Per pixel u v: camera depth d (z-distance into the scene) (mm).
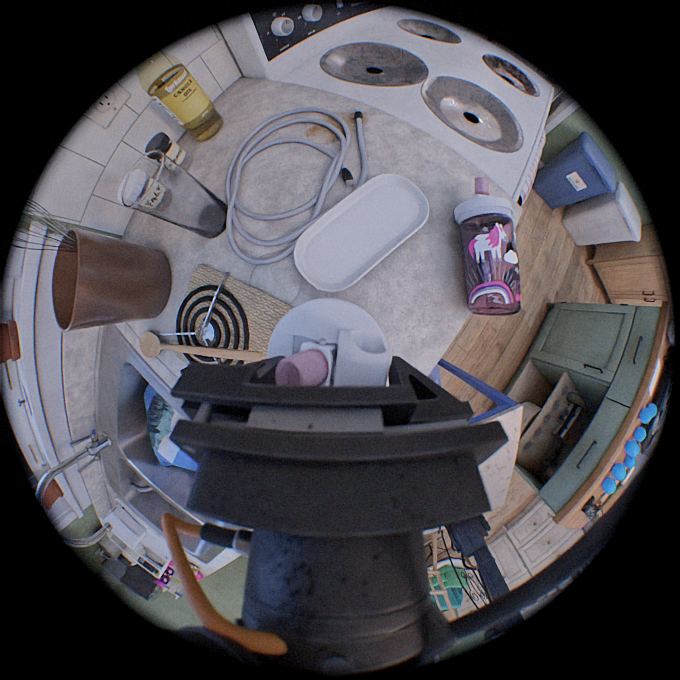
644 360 268
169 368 297
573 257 968
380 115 212
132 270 189
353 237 245
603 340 528
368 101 223
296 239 254
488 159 227
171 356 293
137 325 291
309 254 252
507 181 230
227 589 890
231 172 238
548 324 964
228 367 70
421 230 242
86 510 314
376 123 216
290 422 56
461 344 1154
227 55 131
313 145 224
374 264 239
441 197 232
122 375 319
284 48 147
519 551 980
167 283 262
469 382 633
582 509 311
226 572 1050
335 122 219
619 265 609
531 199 942
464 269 246
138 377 375
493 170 230
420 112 221
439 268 248
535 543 904
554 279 1023
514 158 218
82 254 111
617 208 394
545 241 986
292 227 252
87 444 281
